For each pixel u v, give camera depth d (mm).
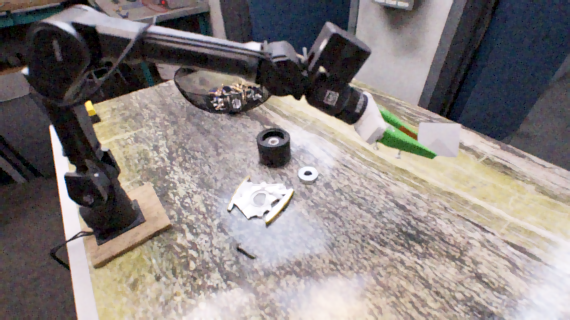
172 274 518
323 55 364
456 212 589
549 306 444
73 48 317
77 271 536
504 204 598
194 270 522
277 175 702
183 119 926
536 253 511
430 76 924
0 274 1472
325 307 460
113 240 565
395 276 493
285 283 494
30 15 2666
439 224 569
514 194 617
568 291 459
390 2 879
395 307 455
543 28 1050
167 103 1015
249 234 575
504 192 623
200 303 476
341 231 569
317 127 851
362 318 445
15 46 3219
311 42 2540
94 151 448
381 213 597
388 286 481
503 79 1131
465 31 841
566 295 455
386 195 634
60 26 301
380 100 952
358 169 703
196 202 648
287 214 608
